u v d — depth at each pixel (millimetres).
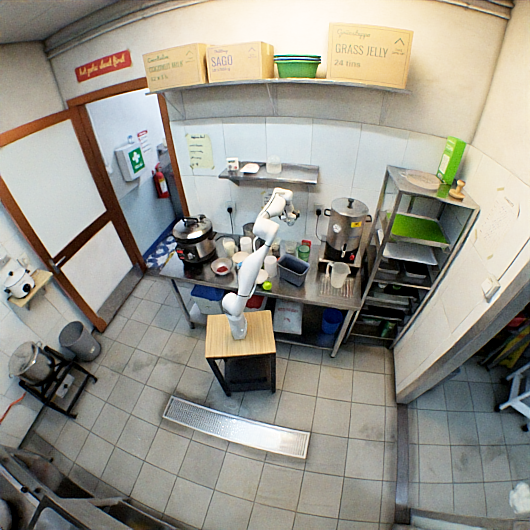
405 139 1242
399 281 1542
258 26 997
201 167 1725
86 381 1787
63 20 933
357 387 1881
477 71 847
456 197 1063
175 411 1769
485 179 996
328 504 1251
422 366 1473
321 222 1826
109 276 2349
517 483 1069
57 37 1091
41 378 1395
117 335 2292
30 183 1329
